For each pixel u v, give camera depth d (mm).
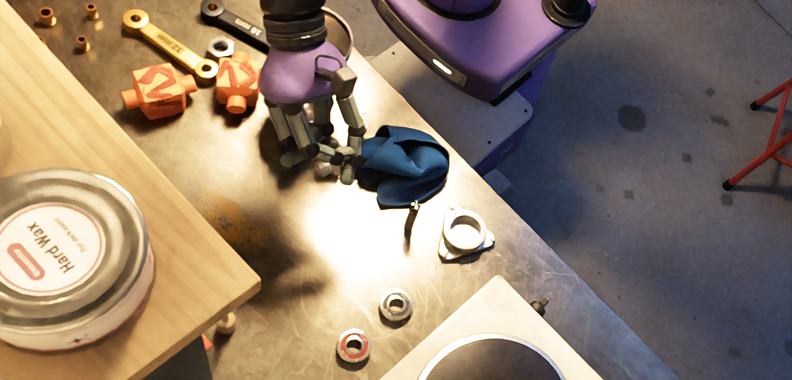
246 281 489
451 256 1073
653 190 2246
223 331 927
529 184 2107
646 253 2149
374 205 1072
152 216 484
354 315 1000
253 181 1024
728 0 2689
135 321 456
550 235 2066
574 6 1420
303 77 833
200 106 1040
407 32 1351
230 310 490
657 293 2109
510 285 1033
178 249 482
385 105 1141
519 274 1107
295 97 832
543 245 1140
